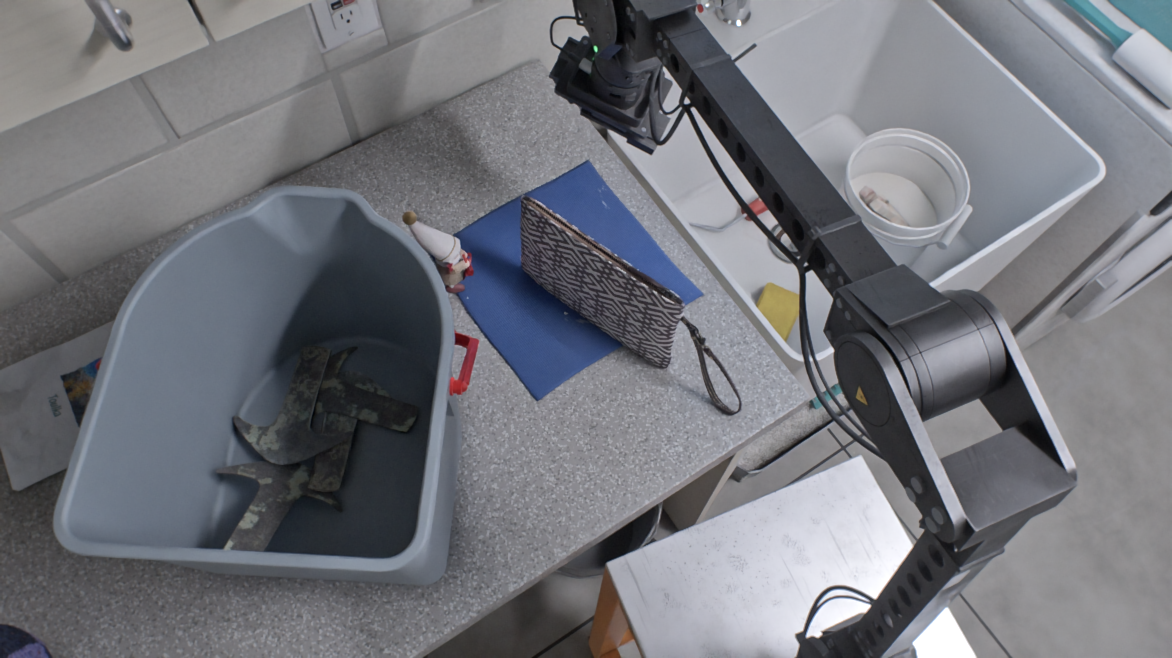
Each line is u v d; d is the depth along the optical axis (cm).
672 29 69.0
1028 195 140.4
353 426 100.1
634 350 106.2
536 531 97.4
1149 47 119.4
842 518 101.1
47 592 92.9
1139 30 127.3
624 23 72.3
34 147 93.2
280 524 96.4
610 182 117.7
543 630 178.7
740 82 65.3
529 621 179.3
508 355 106.1
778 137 61.9
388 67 113.4
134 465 80.3
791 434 193.7
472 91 123.5
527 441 101.8
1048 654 179.9
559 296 108.2
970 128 144.0
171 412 86.5
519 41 123.7
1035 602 184.3
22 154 93.0
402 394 103.4
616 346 107.0
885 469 195.7
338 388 102.2
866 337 50.8
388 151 118.7
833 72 155.2
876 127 162.6
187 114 101.0
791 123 160.9
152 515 83.8
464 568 95.4
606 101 87.9
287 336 101.5
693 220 157.0
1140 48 119.8
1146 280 182.5
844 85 161.2
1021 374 50.3
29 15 50.1
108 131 96.9
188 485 90.6
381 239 85.0
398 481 98.9
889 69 153.1
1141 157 125.6
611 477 100.3
